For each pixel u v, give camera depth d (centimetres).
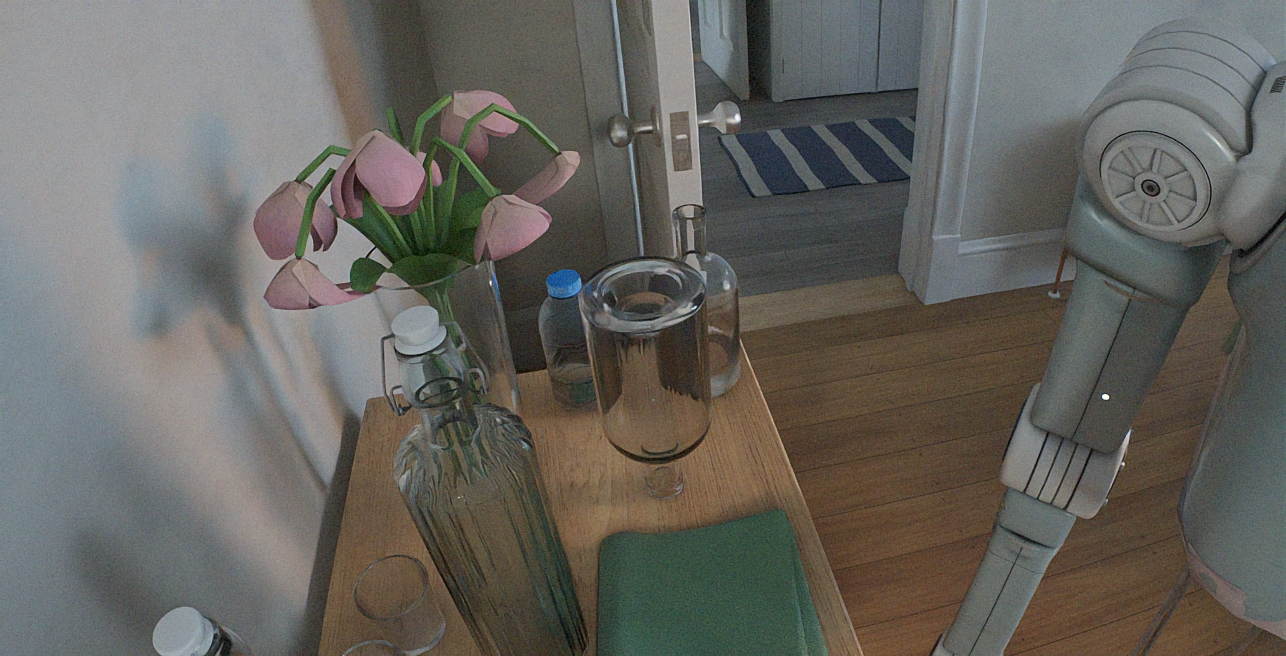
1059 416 49.1
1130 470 158.6
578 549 60.3
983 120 186.0
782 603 52.8
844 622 52.3
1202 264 33.9
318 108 80.5
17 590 26.9
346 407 77.7
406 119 127.0
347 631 55.1
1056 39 173.5
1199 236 31.5
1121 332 41.0
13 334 29.6
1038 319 207.9
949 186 195.9
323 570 63.3
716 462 66.7
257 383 57.1
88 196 36.9
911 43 353.4
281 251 47.4
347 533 63.3
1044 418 50.5
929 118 189.1
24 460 29.1
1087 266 39.9
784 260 245.4
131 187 41.6
